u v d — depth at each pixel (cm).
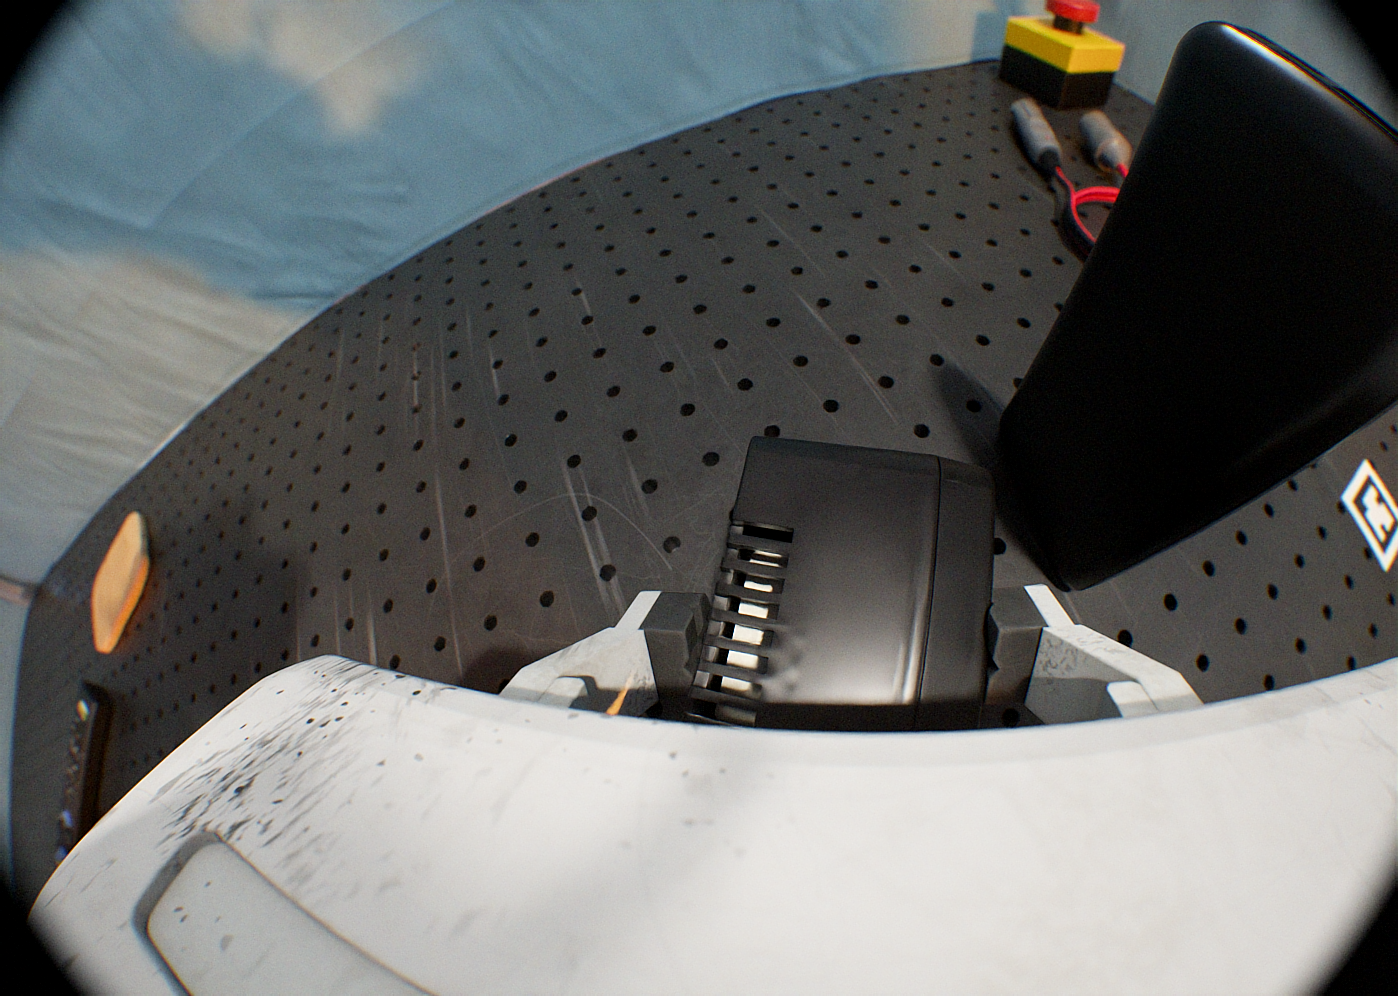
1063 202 20.8
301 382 26.9
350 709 5.8
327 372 26.4
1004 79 27.6
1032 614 7.4
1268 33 12.4
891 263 20.7
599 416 19.9
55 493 26.0
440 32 19.1
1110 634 12.5
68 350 19.4
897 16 25.8
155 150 15.2
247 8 12.5
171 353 25.2
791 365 19.1
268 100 17.1
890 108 27.4
